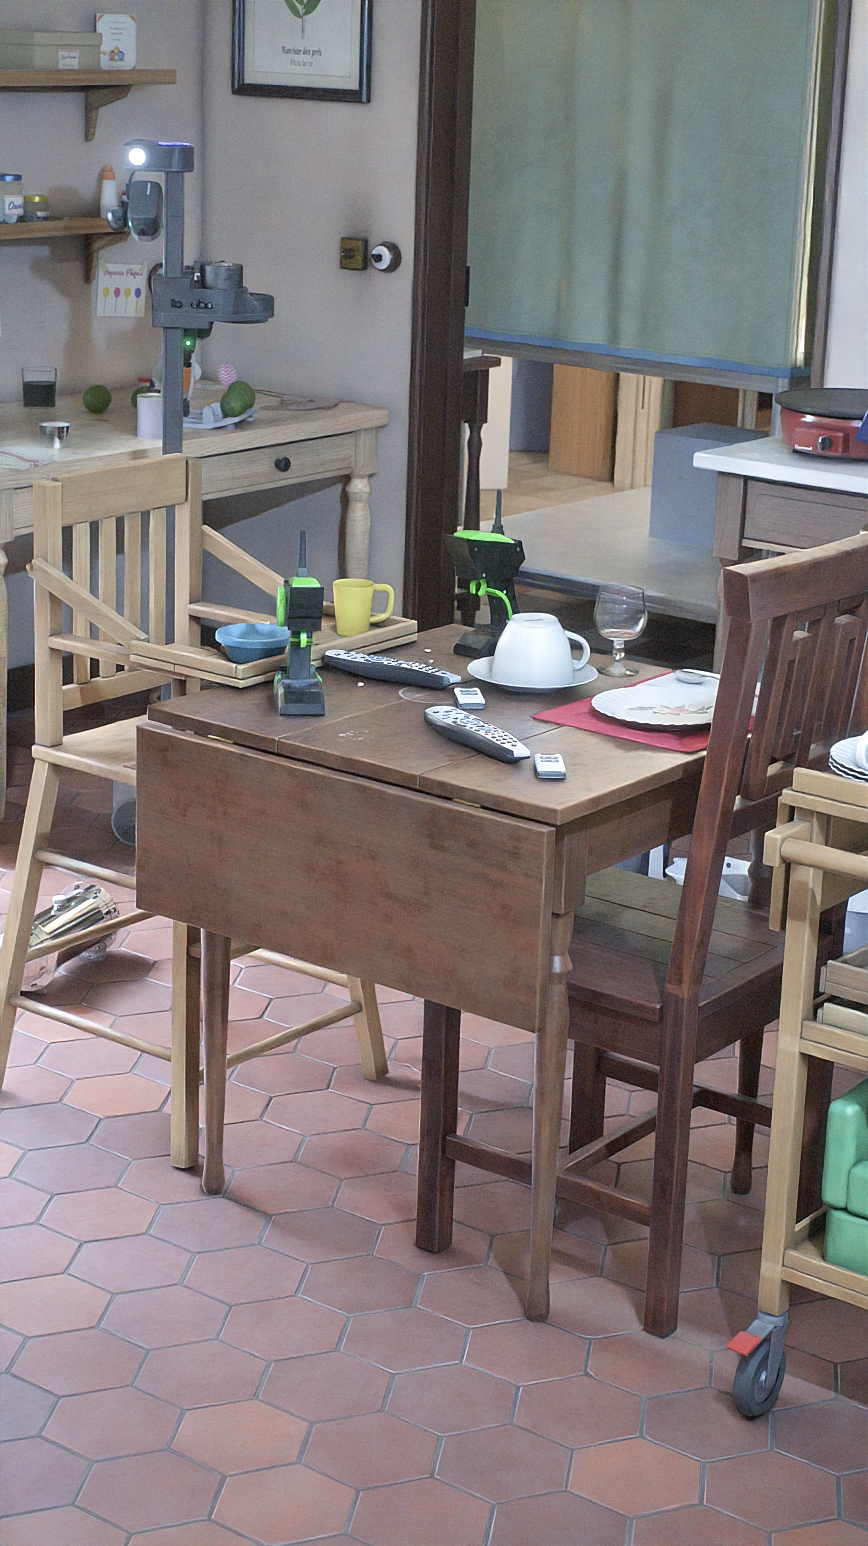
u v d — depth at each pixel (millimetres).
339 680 3850
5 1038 4224
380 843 3440
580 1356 3493
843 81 5467
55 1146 4065
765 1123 3849
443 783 3386
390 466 6420
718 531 5262
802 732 3442
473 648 3998
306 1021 4586
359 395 6434
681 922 3379
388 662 3841
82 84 5981
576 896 3409
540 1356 3489
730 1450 3280
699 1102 3904
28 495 5502
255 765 3549
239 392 5987
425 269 6233
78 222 6056
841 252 5562
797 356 6505
